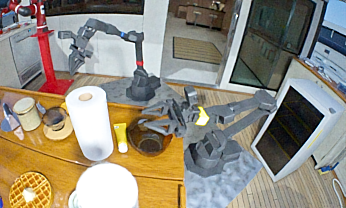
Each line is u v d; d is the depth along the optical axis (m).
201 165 0.696
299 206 1.010
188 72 2.884
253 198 1.119
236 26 1.991
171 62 3.151
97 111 0.421
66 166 0.462
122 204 0.213
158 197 0.447
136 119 0.729
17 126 0.525
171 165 0.556
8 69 1.391
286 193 1.141
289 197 1.102
